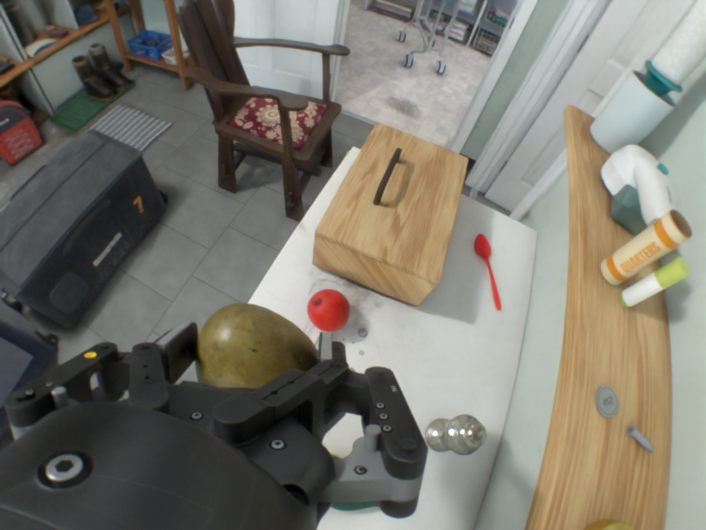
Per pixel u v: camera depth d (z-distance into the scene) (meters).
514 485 0.352
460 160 0.572
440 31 3.172
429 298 0.545
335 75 1.936
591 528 0.146
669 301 0.258
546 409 0.379
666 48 0.258
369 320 0.508
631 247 0.226
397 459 0.079
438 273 0.444
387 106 2.275
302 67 1.843
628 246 0.230
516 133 1.583
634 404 0.199
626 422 0.191
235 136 1.299
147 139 1.747
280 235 1.591
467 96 2.571
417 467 0.079
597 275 0.257
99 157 1.138
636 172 0.277
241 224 1.583
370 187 0.501
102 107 1.823
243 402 0.088
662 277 0.206
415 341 0.503
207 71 1.181
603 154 0.366
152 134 1.775
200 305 1.344
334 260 0.490
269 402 0.094
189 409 0.092
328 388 0.120
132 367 0.100
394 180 0.517
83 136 1.184
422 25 3.201
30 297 0.878
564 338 0.236
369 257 0.453
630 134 0.332
